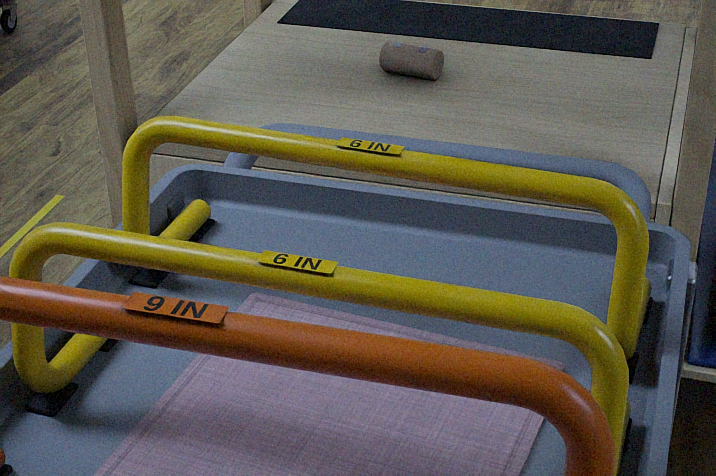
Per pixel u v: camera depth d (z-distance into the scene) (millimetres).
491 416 823
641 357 883
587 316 673
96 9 1693
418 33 2130
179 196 1079
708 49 1456
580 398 501
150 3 4050
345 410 831
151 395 854
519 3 3985
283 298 954
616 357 670
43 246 767
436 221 1037
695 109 1501
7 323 2412
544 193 813
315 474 775
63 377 842
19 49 3706
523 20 2177
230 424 820
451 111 1846
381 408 832
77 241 758
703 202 1566
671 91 1897
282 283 720
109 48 1725
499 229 1022
